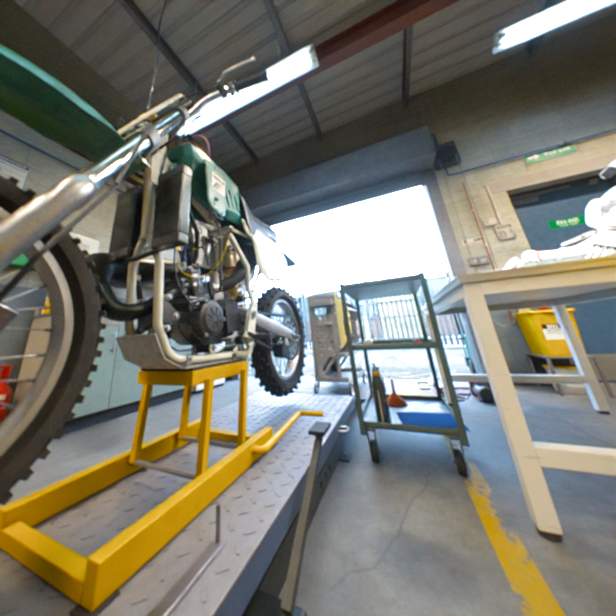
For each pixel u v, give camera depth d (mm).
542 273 796
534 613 496
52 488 579
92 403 1843
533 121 2821
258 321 1084
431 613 507
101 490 664
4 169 2075
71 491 604
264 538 483
